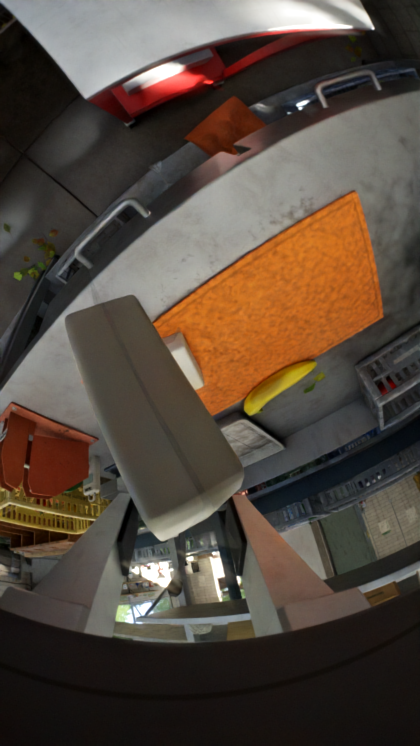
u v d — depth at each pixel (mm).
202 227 283
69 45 91
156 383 94
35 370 392
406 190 256
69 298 337
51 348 368
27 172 701
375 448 702
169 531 92
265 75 568
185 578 740
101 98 178
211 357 450
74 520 940
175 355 378
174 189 339
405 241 326
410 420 642
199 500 76
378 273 373
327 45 411
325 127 195
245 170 235
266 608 54
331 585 438
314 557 3168
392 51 306
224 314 385
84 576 55
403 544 3966
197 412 90
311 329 443
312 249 322
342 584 406
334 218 287
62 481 473
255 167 233
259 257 322
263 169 236
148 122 689
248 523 89
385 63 341
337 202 270
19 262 987
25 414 461
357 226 298
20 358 388
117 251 299
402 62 292
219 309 376
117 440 81
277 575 60
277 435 767
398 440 668
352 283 377
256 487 1271
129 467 77
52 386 429
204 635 718
